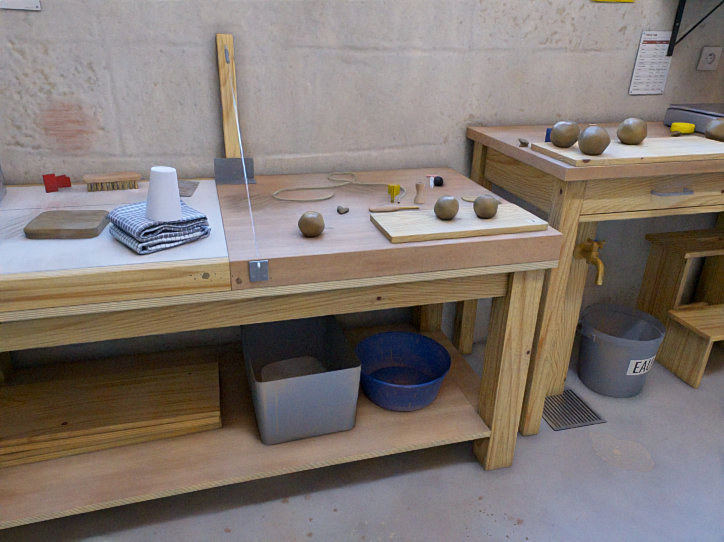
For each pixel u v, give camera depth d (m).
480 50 1.892
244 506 1.568
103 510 1.547
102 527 1.498
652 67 2.089
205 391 1.668
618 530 1.536
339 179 1.829
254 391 1.549
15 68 1.560
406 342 1.920
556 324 1.704
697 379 2.122
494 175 1.924
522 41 1.919
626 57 2.050
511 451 1.710
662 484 1.694
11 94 1.582
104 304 1.166
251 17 1.664
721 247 2.149
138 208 1.287
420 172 1.943
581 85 2.044
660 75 2.112
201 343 2.040
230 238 1.322
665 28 2.045
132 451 1.539
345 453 1.550
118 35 1.593
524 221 1.440
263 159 1.836
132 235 1.200
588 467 1.745
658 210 1.640
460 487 1.653
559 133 1.575
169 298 1.199
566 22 1.936
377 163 1.949
